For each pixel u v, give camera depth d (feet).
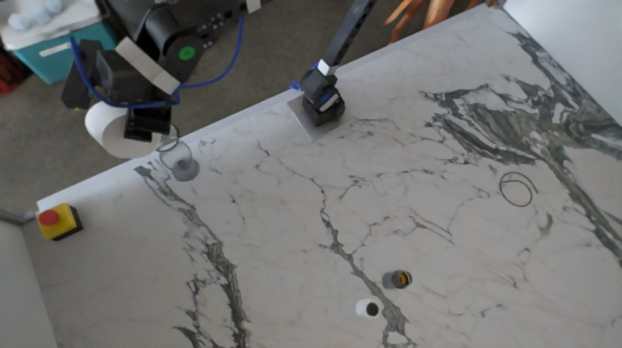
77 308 2.674
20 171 5.911
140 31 1.611
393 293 2.904
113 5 6.085
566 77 3.963
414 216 3.178
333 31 7.660
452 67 3.886
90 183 3.065
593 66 3.729
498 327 2.868
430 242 3.097
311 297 2.841
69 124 6.313
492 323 2.876
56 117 6.345
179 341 2.644
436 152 3.453
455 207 3.245
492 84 3.839
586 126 3.722
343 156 3.354
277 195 3.150
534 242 3.175
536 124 3.680
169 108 2.030
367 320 2.808
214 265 2.876
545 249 3.158
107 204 2.997
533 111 3.742
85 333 2.615
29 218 2.845
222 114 6.644
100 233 2.900
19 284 2.507
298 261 2.942
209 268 2.863
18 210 5.663
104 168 6.049
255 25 7.548
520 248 3.143
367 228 3.100
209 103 6.713
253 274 2.873
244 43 7.337
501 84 3.849
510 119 3.678
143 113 1.933
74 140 6.203
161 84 1.631
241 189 3.145
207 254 2.905
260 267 2.899
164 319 2.693
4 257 2.498
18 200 5.724
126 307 2.704
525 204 3.314
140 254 2.862
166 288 2.779
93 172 6.006
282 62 7.227
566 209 3.328
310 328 2.752
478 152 3.492
